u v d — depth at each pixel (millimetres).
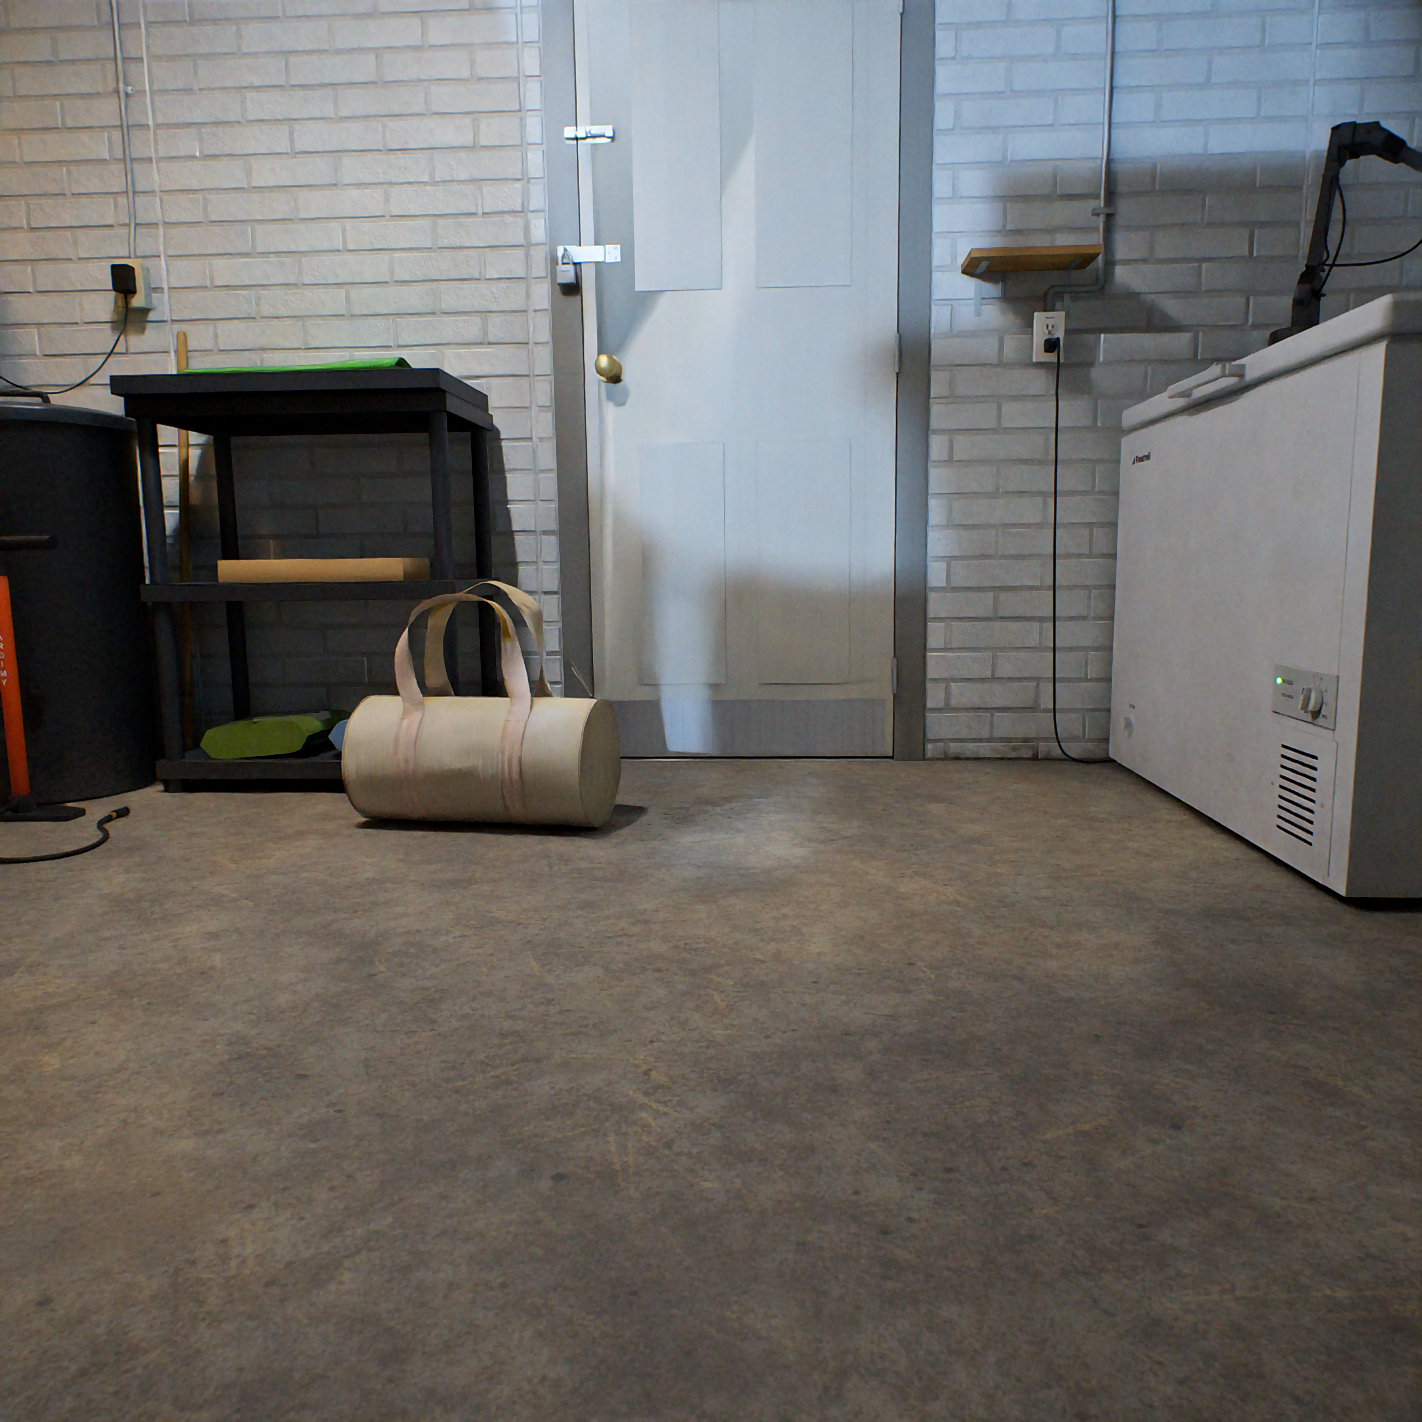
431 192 2607
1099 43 2472
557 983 1314
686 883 1715
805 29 2501
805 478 2646
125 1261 798
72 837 2061
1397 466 1448
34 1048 1154
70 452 2294
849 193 2546
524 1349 703
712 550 2684
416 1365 690
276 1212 855
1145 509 2367
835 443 2630
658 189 2571
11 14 2607
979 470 2622
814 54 2508
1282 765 1762
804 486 2649
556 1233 824
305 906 1624
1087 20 2471
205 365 2699
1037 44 2481
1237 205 2503
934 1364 685
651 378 2637
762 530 2670
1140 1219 832
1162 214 2516
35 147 2649
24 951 1448
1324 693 1583
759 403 2630
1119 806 2206
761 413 2633
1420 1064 1079
